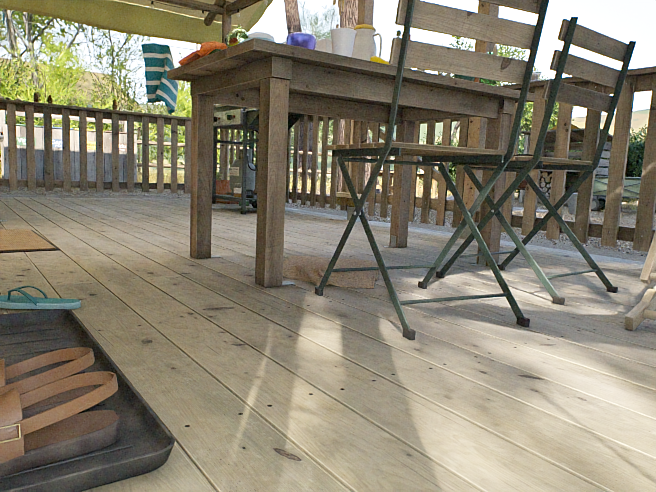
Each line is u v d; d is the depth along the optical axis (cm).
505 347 123.2
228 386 94.2
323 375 101.3
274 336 123.7
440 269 223.8
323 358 110.5
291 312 145.3
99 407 82.5
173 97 591.4
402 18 122.3
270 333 125.8
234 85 185.9
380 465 70.7
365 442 76.6
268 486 65.0
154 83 583.3
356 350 116.5
